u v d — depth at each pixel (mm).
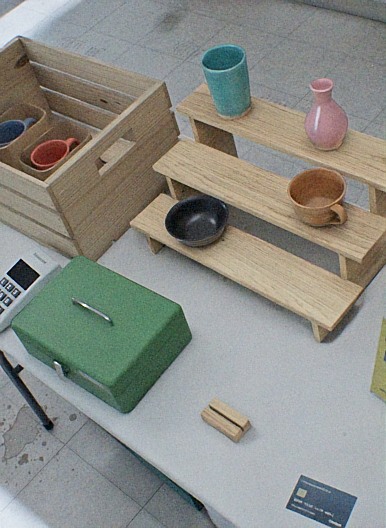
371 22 3099
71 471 2011
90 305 1265
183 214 1353
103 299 1267
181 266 1404
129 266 1432
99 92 1590
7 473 2048
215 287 1353
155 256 1435
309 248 1368
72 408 2144
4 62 1641
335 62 2969
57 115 1796
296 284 1229
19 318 1278
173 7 3508
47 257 1421
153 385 1241
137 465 1983
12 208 1491
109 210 1434
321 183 1219
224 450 1137
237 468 1114
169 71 3166
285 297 1216
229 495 1089
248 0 3412
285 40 3141
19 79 1688
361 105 2763
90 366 1180
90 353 1197
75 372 1216
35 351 1289
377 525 1017
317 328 1200
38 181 1303
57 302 1285
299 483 1078
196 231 1341
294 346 1235
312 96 2857
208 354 1260
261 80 2991
